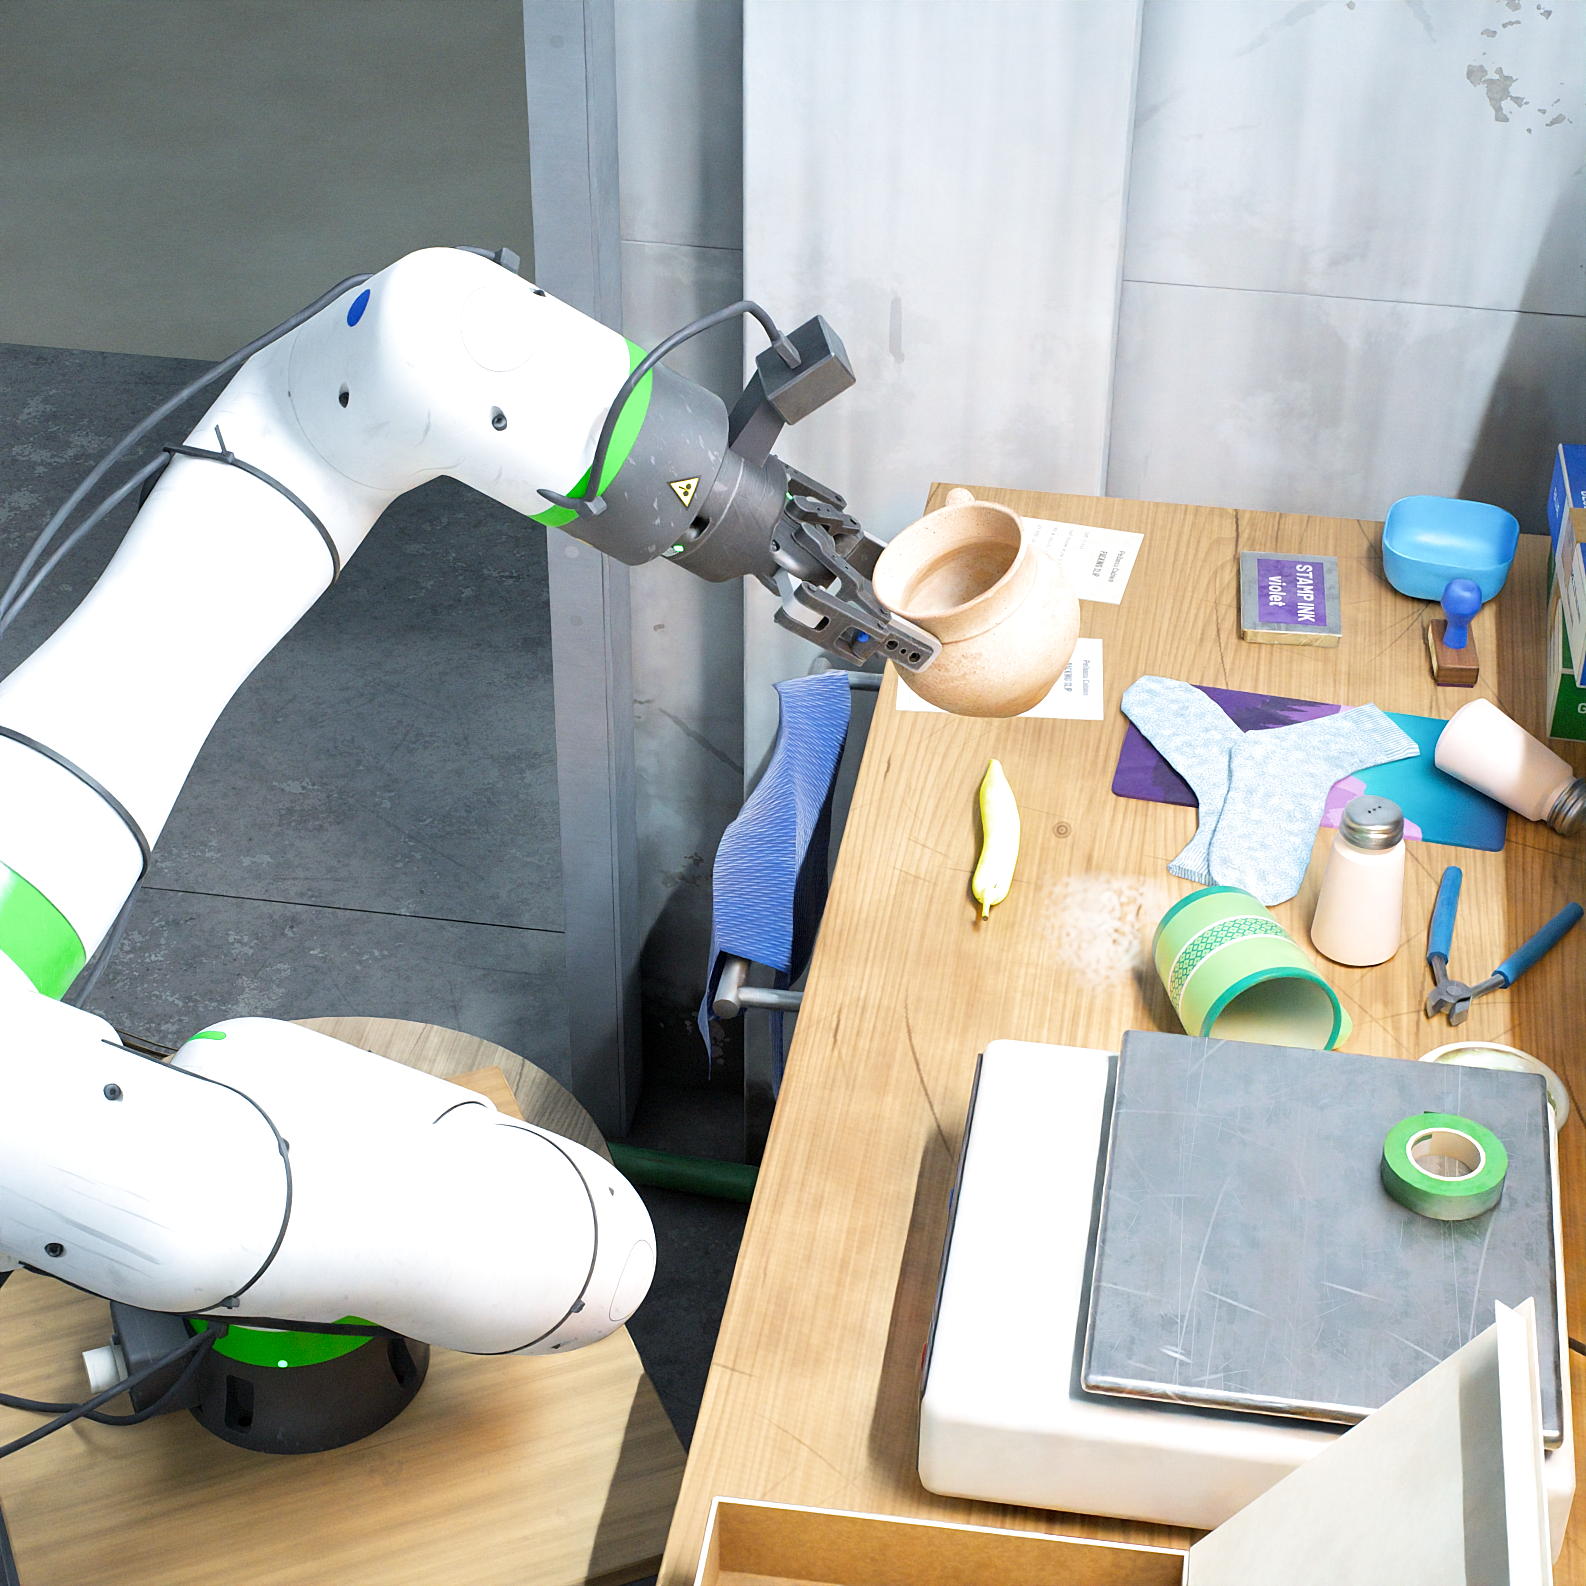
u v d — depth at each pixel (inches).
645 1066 125.76
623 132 101.77
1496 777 83.40
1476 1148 66.36
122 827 59.20
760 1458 65.67
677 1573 63.18
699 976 122.50
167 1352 73.44
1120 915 80.68
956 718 87.86
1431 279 100.25
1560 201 98.01
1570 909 80.15
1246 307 101.87
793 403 62.47
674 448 61.89
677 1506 64.61
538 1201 64.46
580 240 100.59
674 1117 124.69
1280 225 99.99
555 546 107.69
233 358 61.16
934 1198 72.09
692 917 120.79
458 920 134.81
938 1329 64.36
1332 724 86.92
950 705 67.03
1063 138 94.39
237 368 174.81
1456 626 89.10
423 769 143.82
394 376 59.49
